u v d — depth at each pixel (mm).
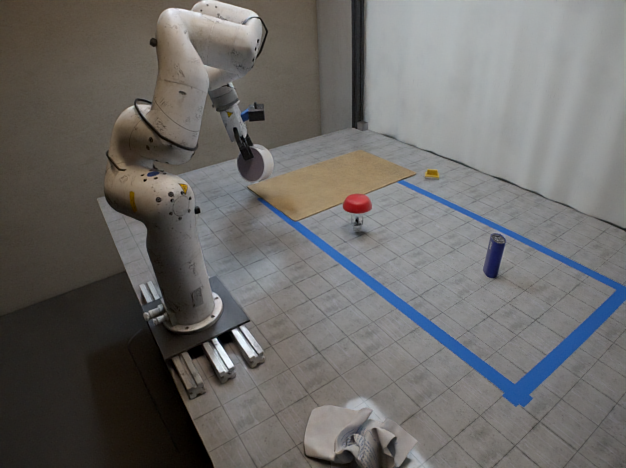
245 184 1422
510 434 601
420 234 1097
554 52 1070
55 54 1618
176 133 627
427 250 1032
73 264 2065
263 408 668
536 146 1219
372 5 1582
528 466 556
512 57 1178
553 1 1024
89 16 1625
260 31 742
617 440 573
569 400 642
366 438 541
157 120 621
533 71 1148
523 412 631
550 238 1051
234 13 744
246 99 2205
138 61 1817
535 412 629
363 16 1630
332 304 878
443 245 1048
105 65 1747
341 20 2048
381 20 1570
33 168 1763
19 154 1706
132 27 1738
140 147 649
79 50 1662
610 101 994
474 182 1355
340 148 1679
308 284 940
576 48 1021
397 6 1490
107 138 1893
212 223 1200
